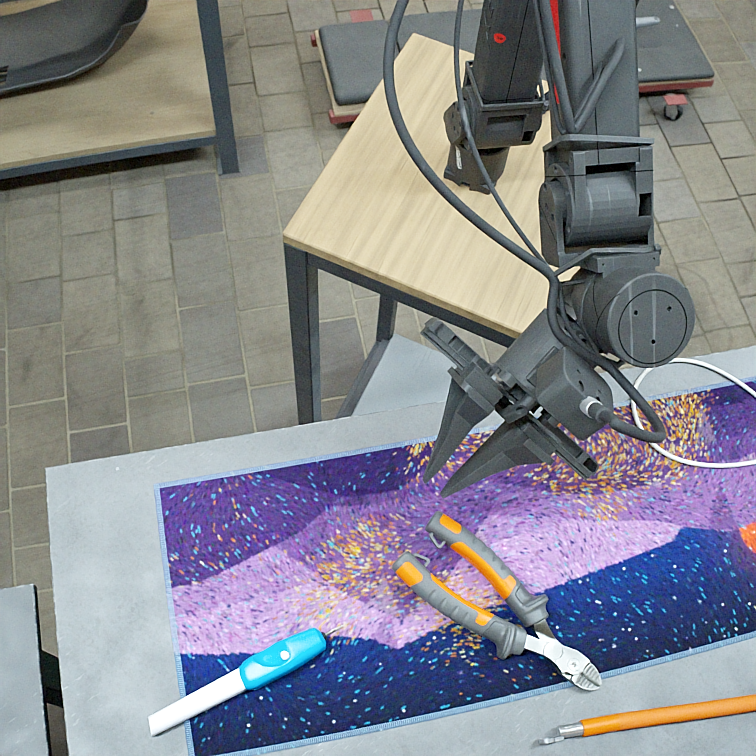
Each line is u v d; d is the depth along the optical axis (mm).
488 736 649
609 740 651
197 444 745
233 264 1866
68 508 712
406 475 742
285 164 1997
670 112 2096
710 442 770
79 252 1862
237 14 2220
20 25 1942
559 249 588
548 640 675
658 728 656
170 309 1808
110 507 715
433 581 674
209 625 676
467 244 867
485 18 707
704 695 669
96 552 697
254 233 1905
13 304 1795
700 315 1872
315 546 710
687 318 540
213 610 681
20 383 1714
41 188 1935
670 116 2103
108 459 734
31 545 1570
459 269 853
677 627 693
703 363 803
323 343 1791
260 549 706
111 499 718
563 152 588
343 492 732
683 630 692
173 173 1969
